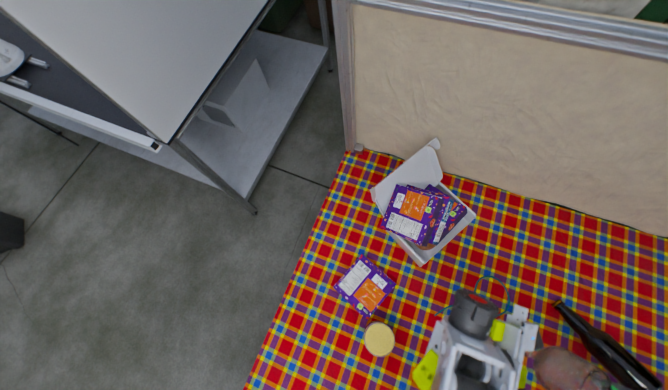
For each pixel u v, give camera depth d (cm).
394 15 53.9
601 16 42.0
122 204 186.5
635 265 81.6
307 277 87.7
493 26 45.6
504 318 79.3
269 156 166.6
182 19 83.9
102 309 162.2
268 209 176.9
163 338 153.8
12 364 155.0
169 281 165.1
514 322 48.8
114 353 153.0
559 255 84.2
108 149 204.1
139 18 72.7
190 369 147.1
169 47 83.1
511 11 43.5
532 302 80.2
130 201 186.8
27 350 157.1
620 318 77.0
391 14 53.9
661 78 46.5
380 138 93.9
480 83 60.0
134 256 172.5
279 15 219.7
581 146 65.0
